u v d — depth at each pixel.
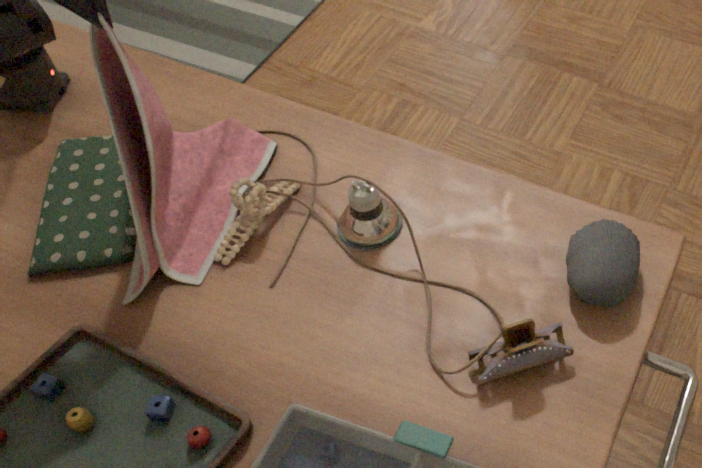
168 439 0.612
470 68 2.239
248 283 0.717
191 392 0.633
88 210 0.735
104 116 0.834
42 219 0.723
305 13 2.321
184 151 0.776
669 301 1.779
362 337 0.692
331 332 0.692
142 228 0.664
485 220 0.791
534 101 2.173
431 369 0.678
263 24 2.269
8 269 0.703
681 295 1.793
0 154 0.787
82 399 0.626
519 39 2.346
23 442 0.600
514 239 0.779
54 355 0.643
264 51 2.194
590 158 2.050
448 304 0.723
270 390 0.652
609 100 2.206
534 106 2.160
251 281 0.719
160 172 0.734
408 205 0.795
